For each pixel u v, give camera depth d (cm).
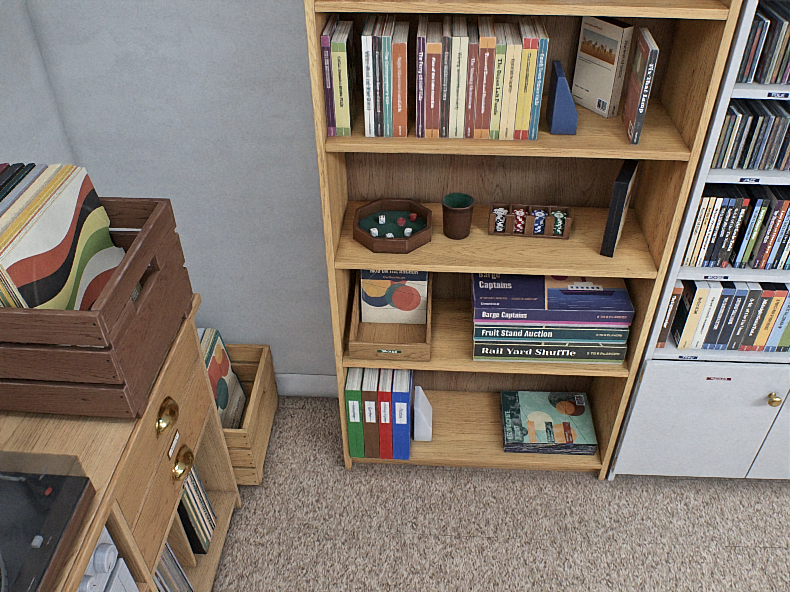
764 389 180.3
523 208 173.5
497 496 207.3
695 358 177.3
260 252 203.1
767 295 165.7
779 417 186.6
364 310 195.3
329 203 154.9
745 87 133.0
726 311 169.9
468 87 139.9
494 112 142.7
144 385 128.2
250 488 210.2
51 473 117.8
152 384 134.3
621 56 145.8
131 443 123.0
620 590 183.4
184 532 171.6
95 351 114.4
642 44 137.8
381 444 205.2
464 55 135.6
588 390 226.9
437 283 202.8
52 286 119.3
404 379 194.8
